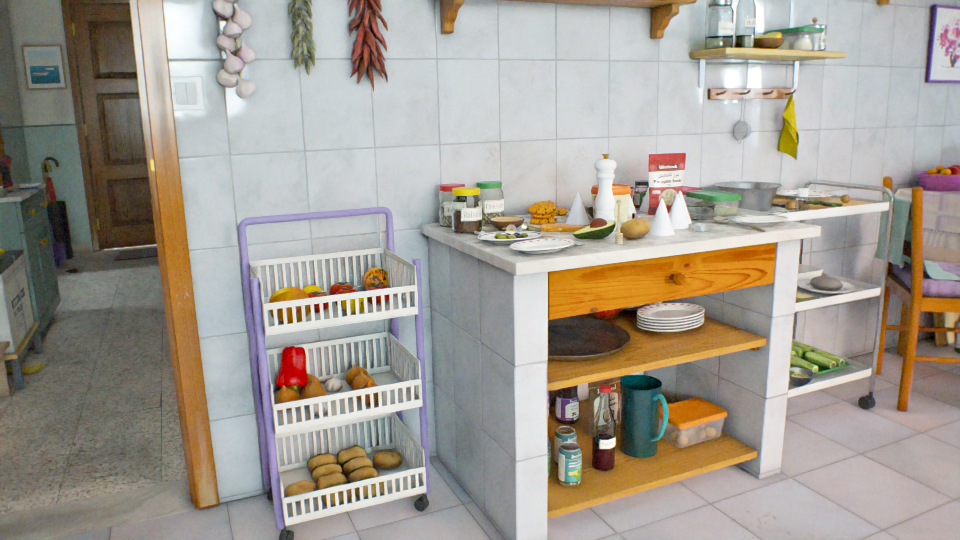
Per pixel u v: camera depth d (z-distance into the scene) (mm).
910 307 2433
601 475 1971
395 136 2035
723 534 1823
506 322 1671
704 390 2277
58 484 2144
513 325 1636
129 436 2474
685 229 1910
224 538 1860
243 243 1850
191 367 1911
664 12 2240
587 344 1986
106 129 5904
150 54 1724
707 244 1757
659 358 1866
